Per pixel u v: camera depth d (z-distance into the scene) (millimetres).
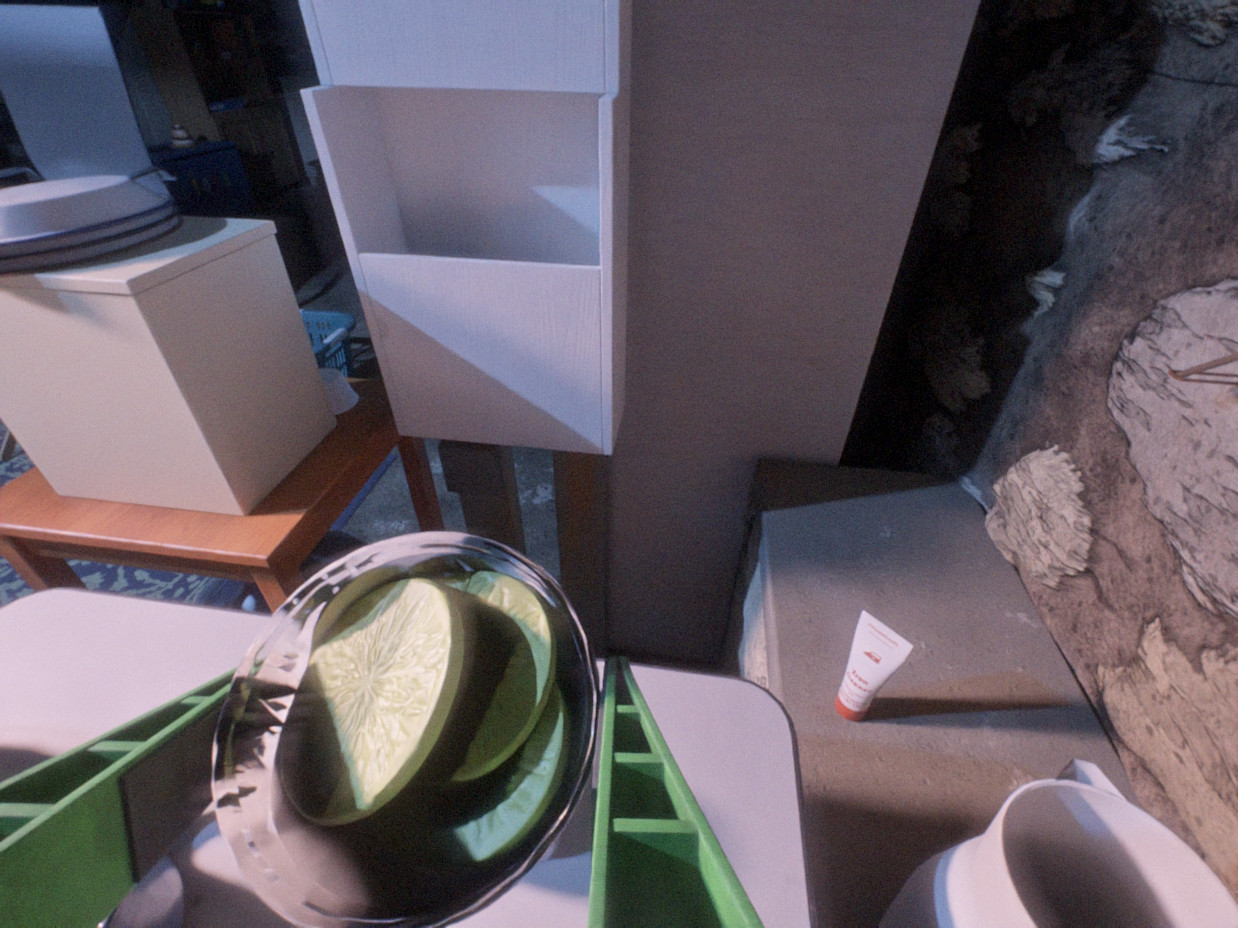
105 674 401
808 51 619
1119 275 589
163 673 402
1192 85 534
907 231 709
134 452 557
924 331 1059
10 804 78
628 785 89
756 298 785
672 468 978
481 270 568
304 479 641
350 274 3310
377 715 107
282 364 621
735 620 1043
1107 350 609
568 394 645
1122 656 558
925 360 1041
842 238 725
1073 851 345
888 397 1213
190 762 98
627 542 1099
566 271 556
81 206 477
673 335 835
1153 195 568
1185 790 457
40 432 559
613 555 1126
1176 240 529
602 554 1062
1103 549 595
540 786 102
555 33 467
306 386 664
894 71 618
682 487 1000
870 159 670
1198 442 477
